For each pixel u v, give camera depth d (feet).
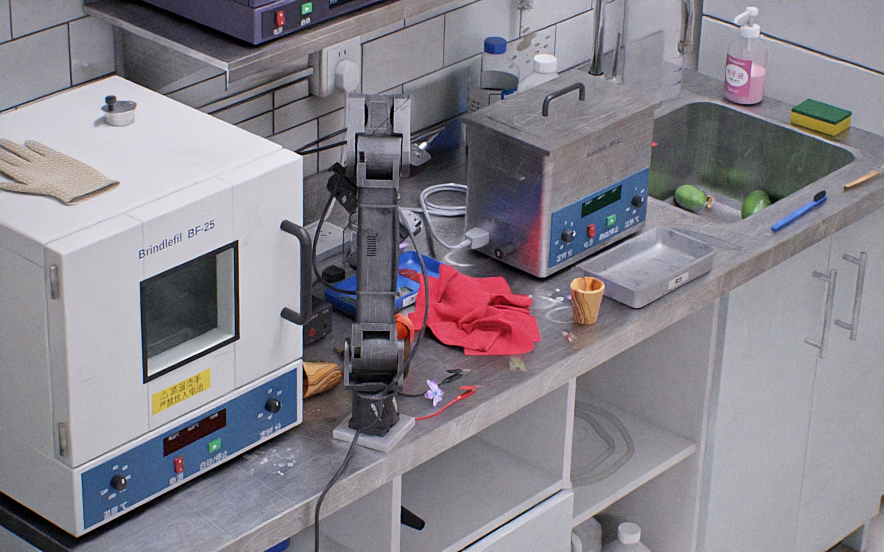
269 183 9.768
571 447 11.704
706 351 12.447
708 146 14.132
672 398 12.733
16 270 9.256
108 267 9.216
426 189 12.700
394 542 10.815
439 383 10.894
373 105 10.420
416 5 11.056
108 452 9.595
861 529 14.659
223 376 9.965
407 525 11.157
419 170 11.652
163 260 9.440
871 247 13.290
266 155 9.879
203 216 9.531
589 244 12.044
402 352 10.348
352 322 10.328
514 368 11.063
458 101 13.182
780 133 13.746
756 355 12.698
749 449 13.004
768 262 12.328
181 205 9.416
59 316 9.155
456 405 10.750
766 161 13.881
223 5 10.419
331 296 11.515
